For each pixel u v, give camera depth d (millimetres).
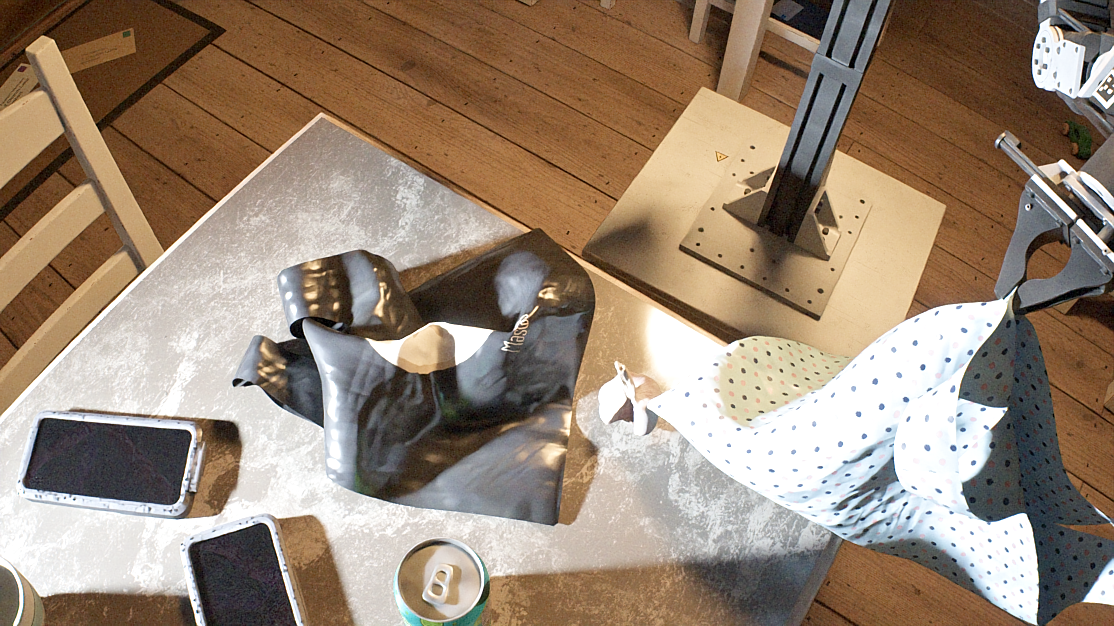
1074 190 525
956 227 1934
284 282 754
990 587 679
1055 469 614
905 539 714
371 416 714
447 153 1967
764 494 697
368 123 2009
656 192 1308
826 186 1323
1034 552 605
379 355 713
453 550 599
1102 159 513
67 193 1857
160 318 817
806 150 1120
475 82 2101
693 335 838
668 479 755
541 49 2181
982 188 2012
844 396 634
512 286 802
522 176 1939
